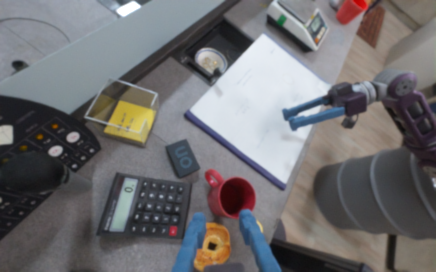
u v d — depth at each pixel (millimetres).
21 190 202
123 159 401
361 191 1300
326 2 956
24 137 266
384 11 3777
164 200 386
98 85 396
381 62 3001
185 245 210
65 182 258
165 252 367
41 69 275
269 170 499
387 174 1168
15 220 307
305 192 1691
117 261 339
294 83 652
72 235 332
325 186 1606
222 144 483
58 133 304
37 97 297
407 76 402
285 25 700
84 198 356
